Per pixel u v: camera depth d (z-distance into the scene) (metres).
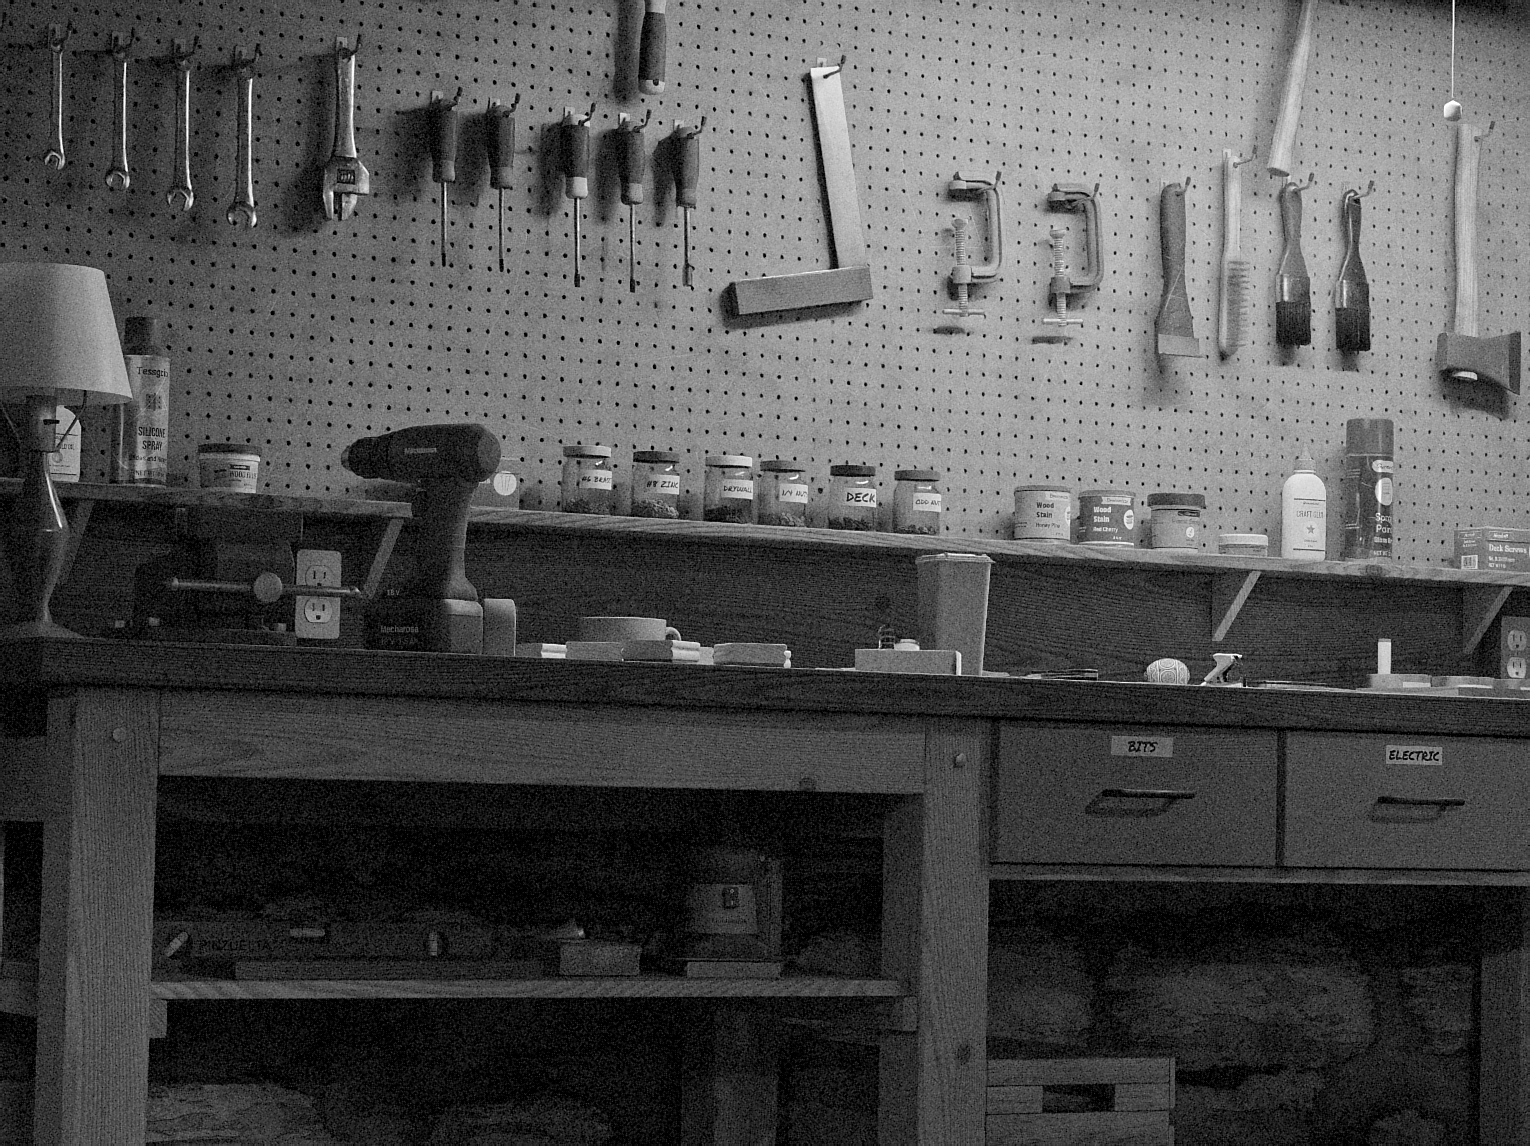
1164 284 5.163
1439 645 5.402
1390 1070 5.416
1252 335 5.262
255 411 4.551
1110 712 4.406
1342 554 5.322
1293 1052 5.323
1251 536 5.143
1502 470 5.466
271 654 3.911
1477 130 5.429
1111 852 4.424
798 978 4.305
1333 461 5.321
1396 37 5.405
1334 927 5.377
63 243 4.444
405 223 4.655
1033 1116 4.451
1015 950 5.098
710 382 4.850
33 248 4.427
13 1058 4.460
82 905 3.844
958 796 4.348
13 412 4.407
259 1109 4.579
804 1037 4.775
